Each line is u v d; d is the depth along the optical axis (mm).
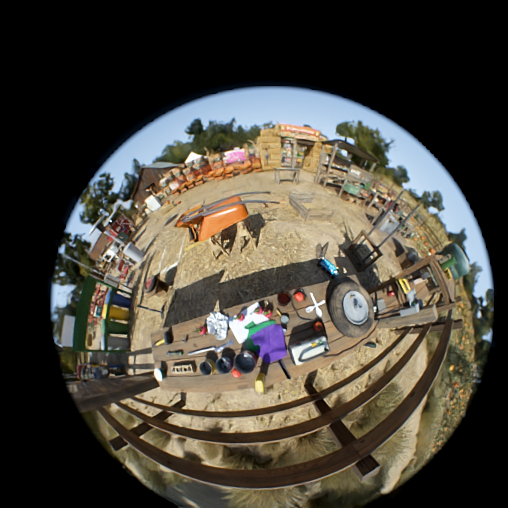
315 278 1686
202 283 1691
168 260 1911
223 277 1709
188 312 1557
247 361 595
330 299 611
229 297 1614
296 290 711
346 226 2145
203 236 1290
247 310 679
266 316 622
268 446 865
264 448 850
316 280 1677
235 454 828
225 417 781
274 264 1756
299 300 658
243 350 616
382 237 2163
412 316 370
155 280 1327
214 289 1654
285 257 1795
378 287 774
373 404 931
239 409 1161
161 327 1480
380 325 677
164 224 2573
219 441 426
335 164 2102
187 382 541
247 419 1110
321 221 2141
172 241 2119
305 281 1671
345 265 1770
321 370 1320
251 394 1240
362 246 1952
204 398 1184
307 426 522
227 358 574
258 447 918
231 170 3328
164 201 4193
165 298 1636
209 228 1205
